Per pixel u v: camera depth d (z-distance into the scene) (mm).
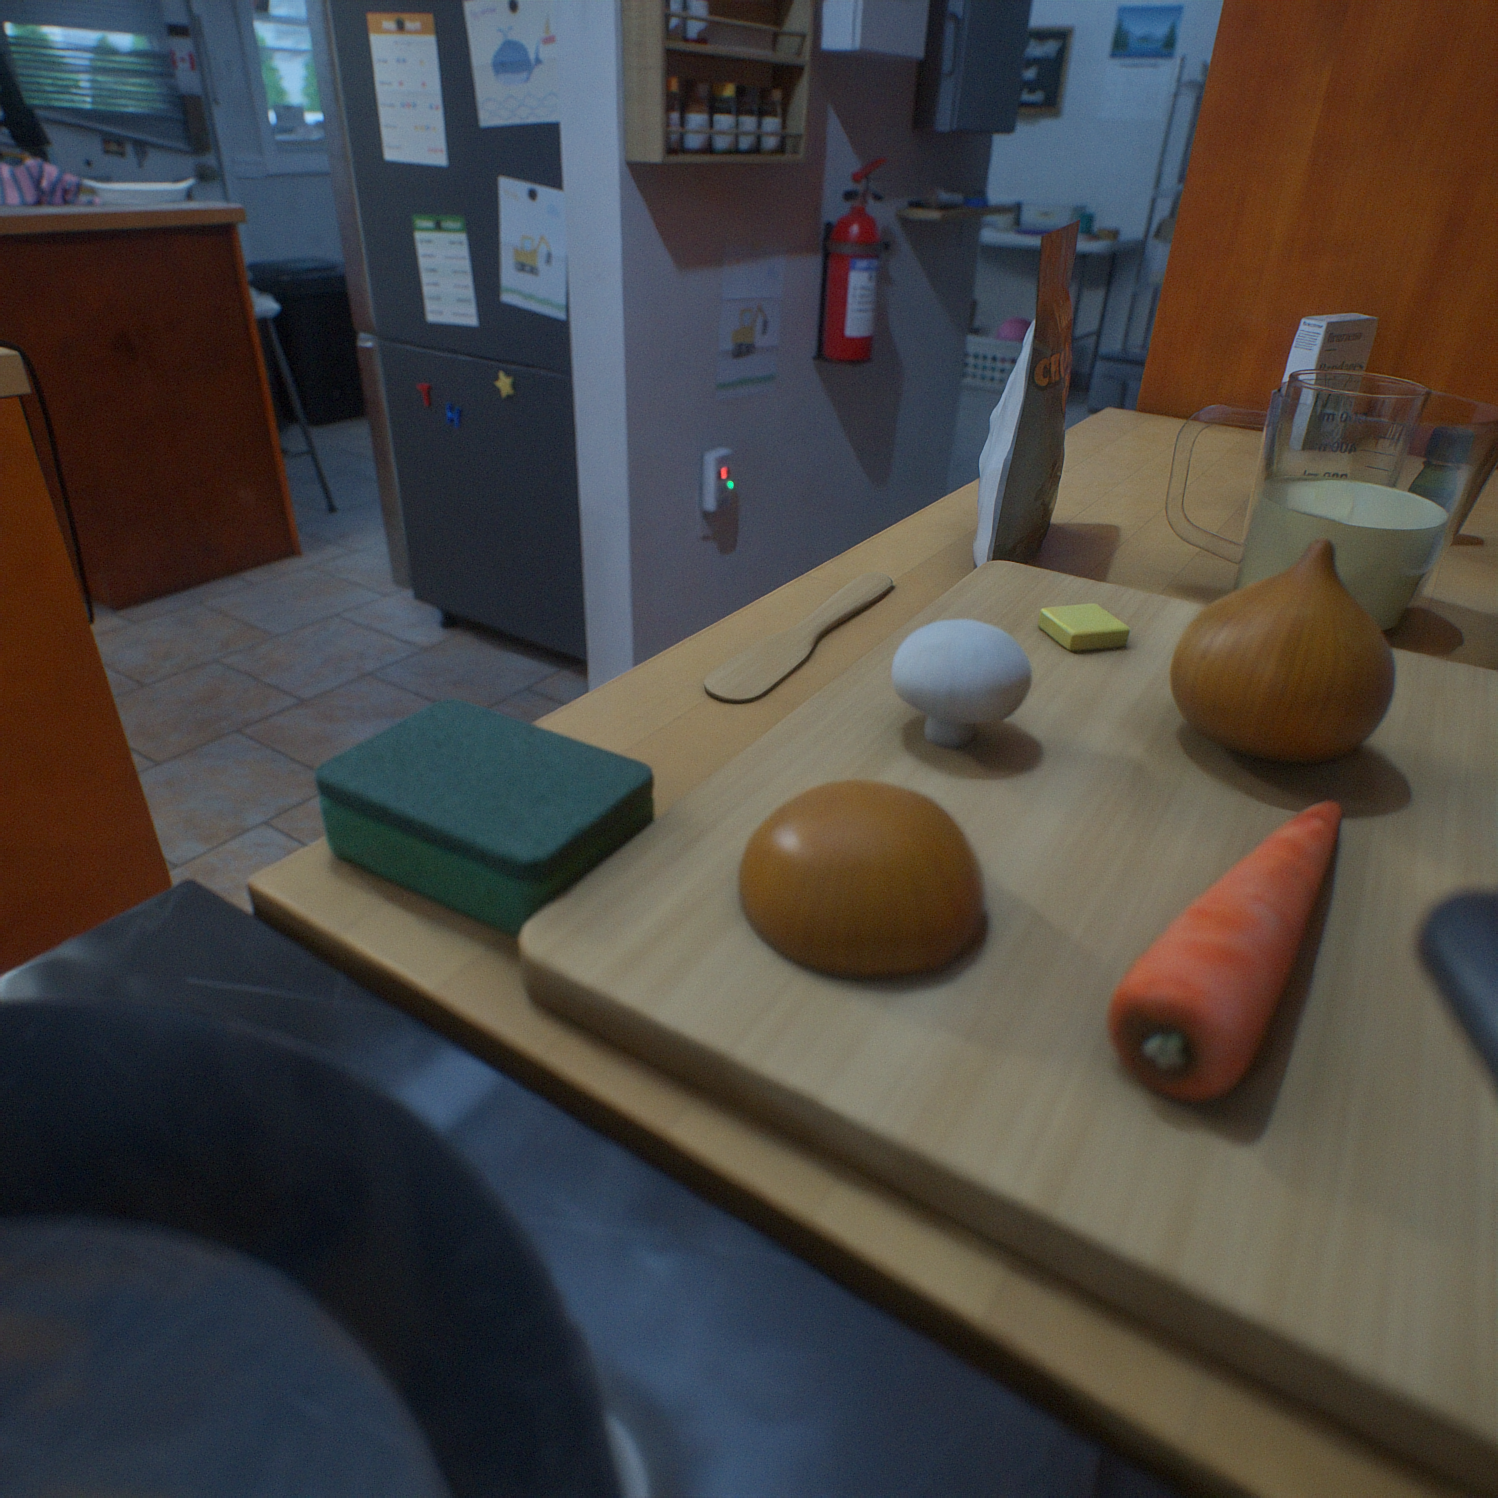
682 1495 195
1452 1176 235
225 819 1942
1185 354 936
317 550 3142
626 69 1600
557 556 2302
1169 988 241
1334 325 788
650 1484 197
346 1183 214
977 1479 199
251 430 2860
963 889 287
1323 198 835
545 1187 250
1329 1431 204
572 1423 163
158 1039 226
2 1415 198
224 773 2075
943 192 2402
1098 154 5144
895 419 2748
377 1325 209
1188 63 4794
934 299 2721
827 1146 252
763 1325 223
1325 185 831
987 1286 227
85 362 2469
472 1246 192
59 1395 202
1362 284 844
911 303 2622
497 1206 189
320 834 1912
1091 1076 256
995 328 5628
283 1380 206
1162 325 937
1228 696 362
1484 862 340
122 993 300
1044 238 493
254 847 1872
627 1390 211
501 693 2404
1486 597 594
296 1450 195
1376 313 847
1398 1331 203
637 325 1811
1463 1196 230
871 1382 214
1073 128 5157
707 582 2244
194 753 2135
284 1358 209
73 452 2507
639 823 342
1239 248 881
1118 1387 210
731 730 433
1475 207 787
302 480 3732
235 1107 224
